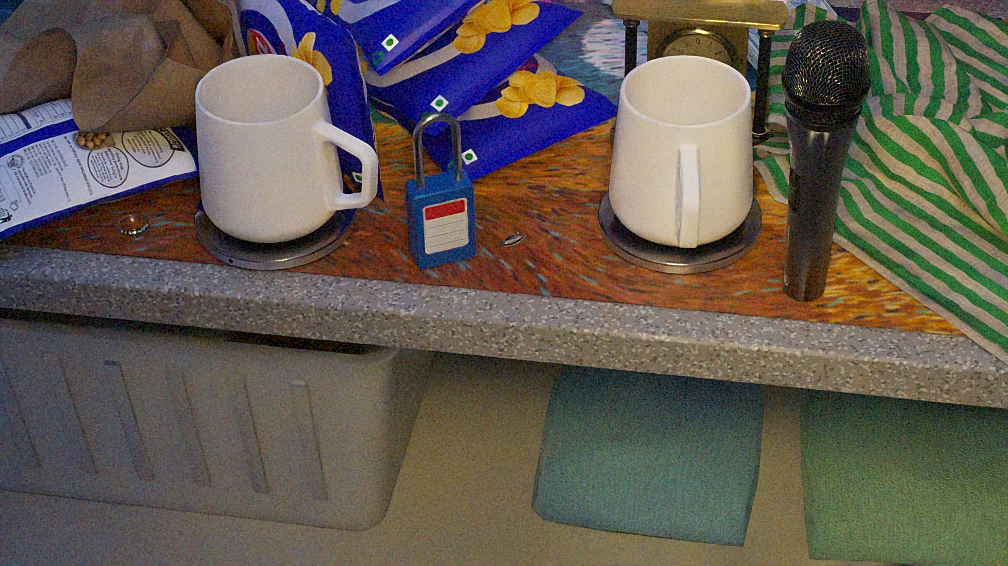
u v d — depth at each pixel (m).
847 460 1.467
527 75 1.189
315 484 1.440
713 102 1.122
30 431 1.461
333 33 1.091
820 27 0.979
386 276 1.108
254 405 1.385
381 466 1.431
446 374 1.632
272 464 1.436
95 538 1.490
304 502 1.466
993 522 1.423
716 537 1.452
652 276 1.102
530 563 1.457
